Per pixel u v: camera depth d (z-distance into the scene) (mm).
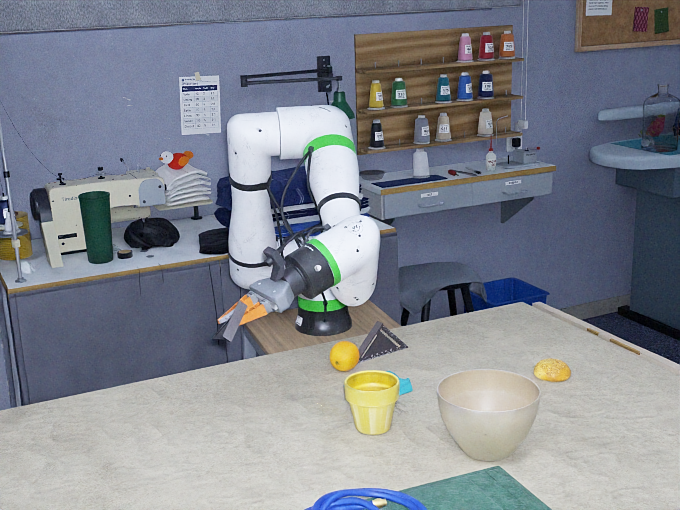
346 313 2552
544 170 3977
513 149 4213
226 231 3280
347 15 3879
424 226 4114
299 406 1897
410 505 1509
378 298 3385
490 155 3917
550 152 4320
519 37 4095
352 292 1974
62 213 3129
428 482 1598
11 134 3270
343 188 2106
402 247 4090
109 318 2966
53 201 3105
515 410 1585
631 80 4428
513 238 4345
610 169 4502
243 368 2091
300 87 3702
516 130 4189
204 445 1752
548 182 4005
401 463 1663
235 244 2397
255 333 2541
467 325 2303
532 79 4178
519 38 4096
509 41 3977
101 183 3162
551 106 4260
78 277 2912
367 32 3771
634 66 4415
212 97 3553
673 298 4358
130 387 2013
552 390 1933
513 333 2242
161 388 2002
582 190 4457
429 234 4136
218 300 3121
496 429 1593
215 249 3102
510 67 4096
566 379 1968
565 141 4343
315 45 3687
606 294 4686
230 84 3573
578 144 4380
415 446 1722
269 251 1814
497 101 4109
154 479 1638
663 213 4334
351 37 3746
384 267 3371
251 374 2058
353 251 1859
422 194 3741
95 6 3236
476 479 1599
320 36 3687
